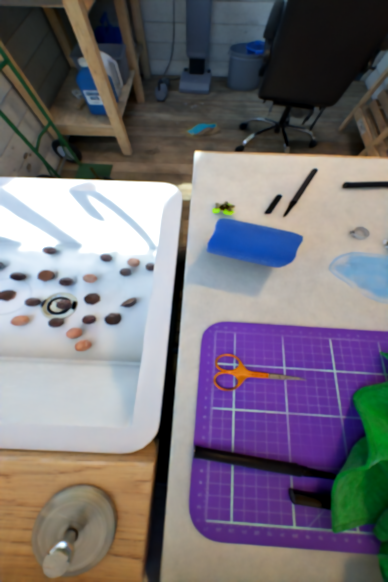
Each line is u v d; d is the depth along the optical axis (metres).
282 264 0.181
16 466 0.164
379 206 0.251
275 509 0.146
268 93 1.102
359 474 0.151
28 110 1.201
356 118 1.464
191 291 0.209
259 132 1.425
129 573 0.143
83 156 1.524
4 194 0.299
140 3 1.488
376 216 0.245
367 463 0.133
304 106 1.160
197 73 1.782
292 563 0.138
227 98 1.799
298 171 0.271
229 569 0.137
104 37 1.608
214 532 0.142
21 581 0.141
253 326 0.194
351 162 0.278
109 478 0.162
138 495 0.158
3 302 0.450
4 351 0.413
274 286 0.211
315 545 0.140
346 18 0.772
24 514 0.154
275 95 1.102
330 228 0.238
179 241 0.288
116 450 0.176
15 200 0.314
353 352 0.186
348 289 0.211
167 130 1.638
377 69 1.773
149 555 0.168
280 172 0.270
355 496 0.145
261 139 1.606
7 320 0.436
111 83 1.182
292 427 0.164
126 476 0.162
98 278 0.472
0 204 0.328
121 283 0.468
